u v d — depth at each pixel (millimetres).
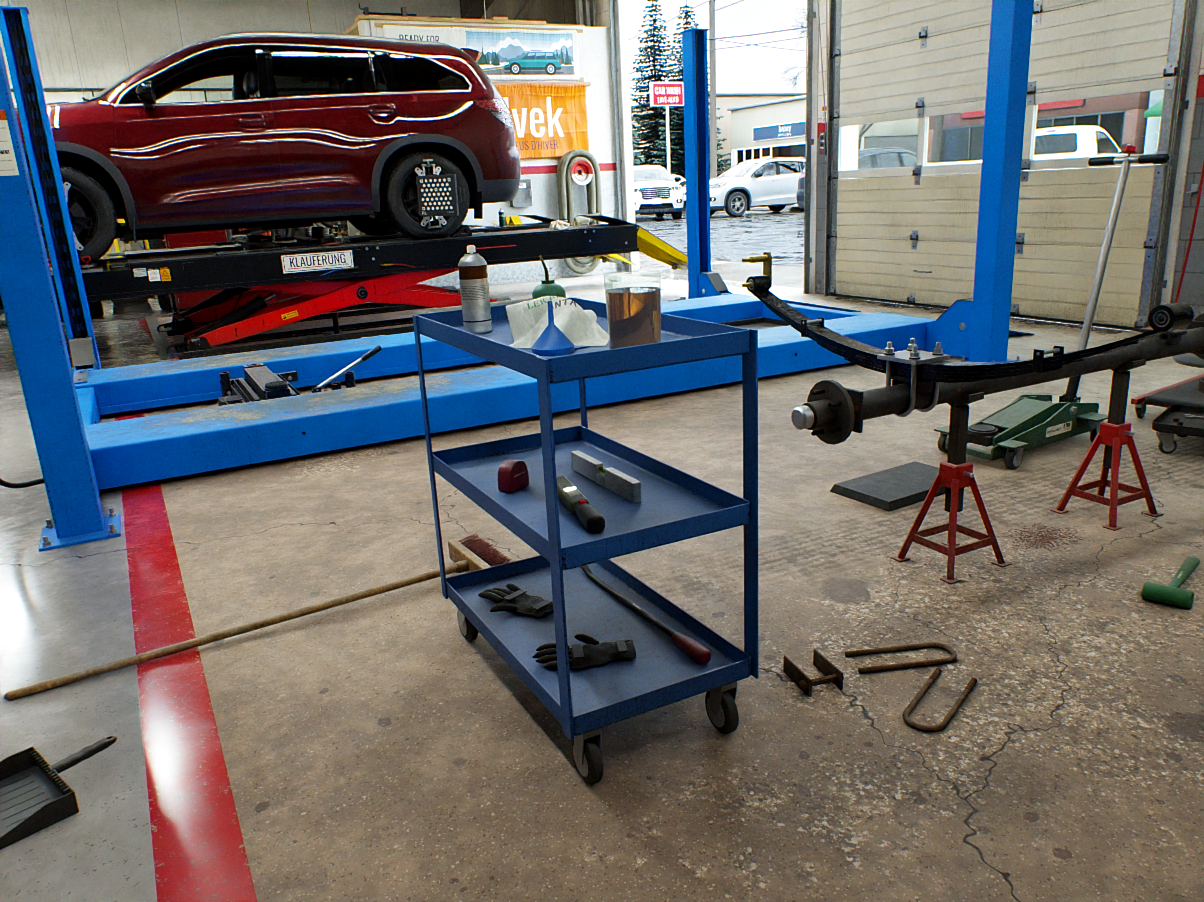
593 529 1773
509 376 4748
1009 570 2653
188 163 6934
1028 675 2104
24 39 5494
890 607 2467
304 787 1840
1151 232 5953
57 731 2085
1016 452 3494
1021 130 5039
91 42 12127
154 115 6790
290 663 2338
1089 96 6166
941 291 7569
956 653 2216
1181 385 4170
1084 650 2199
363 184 7554
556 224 8476
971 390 2554
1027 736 1881
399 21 10322
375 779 1854
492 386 4526
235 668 2328
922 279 7718
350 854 1645
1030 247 6756
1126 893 1466
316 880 1587
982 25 6802
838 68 8152
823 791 1746
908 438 4006
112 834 1731
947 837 1609
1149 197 5929
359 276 7530
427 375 5972
